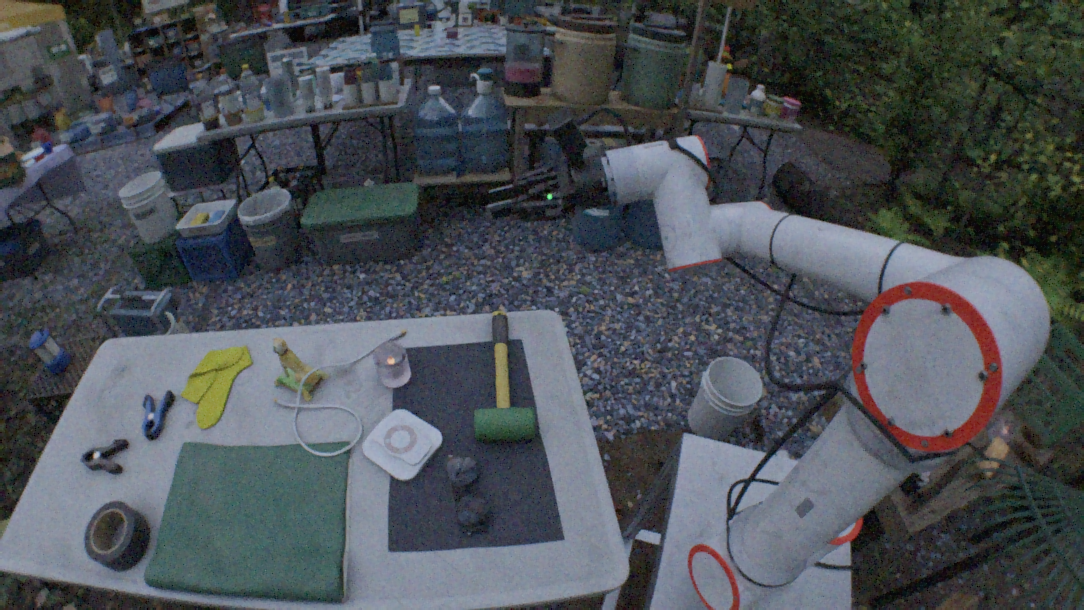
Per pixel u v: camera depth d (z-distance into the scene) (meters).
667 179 0.567
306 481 0.654
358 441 0.728
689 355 1.925
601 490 0.694
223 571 0.498
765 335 2.049
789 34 4.966
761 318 2.136
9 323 1.681
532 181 0.630
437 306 2.069
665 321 2.085
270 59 3.747
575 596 0.566
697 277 2.344
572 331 2.002
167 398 0.712
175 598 0.467
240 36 5.642
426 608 0.534
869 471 0.280
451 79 4.725
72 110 4.979
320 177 2.585
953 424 0.195
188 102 4.680
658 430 1.634
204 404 0.733
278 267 2.168
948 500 0.712
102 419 0.664
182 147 2.048
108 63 5.906
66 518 0.500
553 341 0.934
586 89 2.138
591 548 0.619
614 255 2.444
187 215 1.976
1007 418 0.878
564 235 2.554
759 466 0.388
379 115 2.037
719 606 0.476
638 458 1.536
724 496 0.739
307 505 0.624
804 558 0.384
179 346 0.838
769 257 0.539
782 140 4.431
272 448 0.688
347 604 0.521
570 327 2.019
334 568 0.536
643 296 2.202
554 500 0.676
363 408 0.779
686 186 0.560
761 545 0.413
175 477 0.603
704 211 0.562
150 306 1.461
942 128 3.039
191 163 2.138
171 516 0.548
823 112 5.563
